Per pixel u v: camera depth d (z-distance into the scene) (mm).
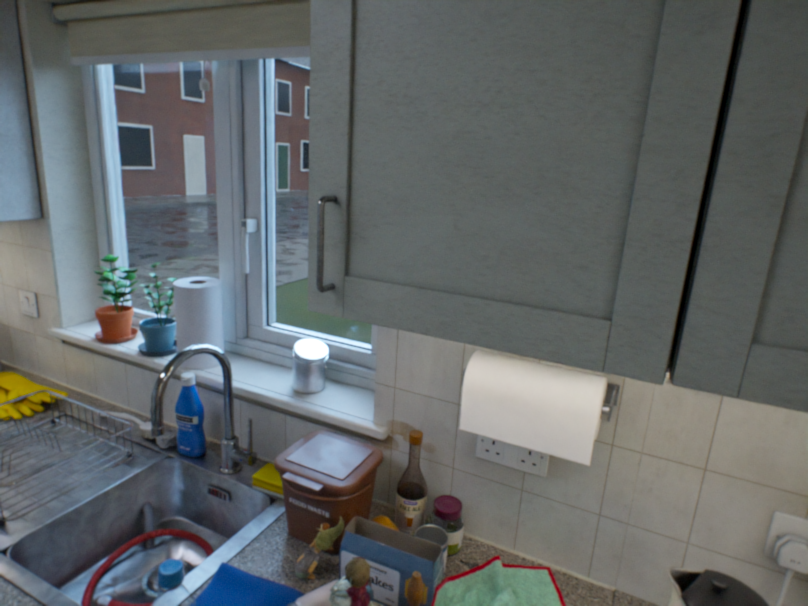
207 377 1378
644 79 544
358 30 674
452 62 629
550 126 595
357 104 696
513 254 645
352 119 704
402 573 911
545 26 575
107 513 1221
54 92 1535
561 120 588
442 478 1137
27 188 1540
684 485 914
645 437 926
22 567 978
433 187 673
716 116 518
